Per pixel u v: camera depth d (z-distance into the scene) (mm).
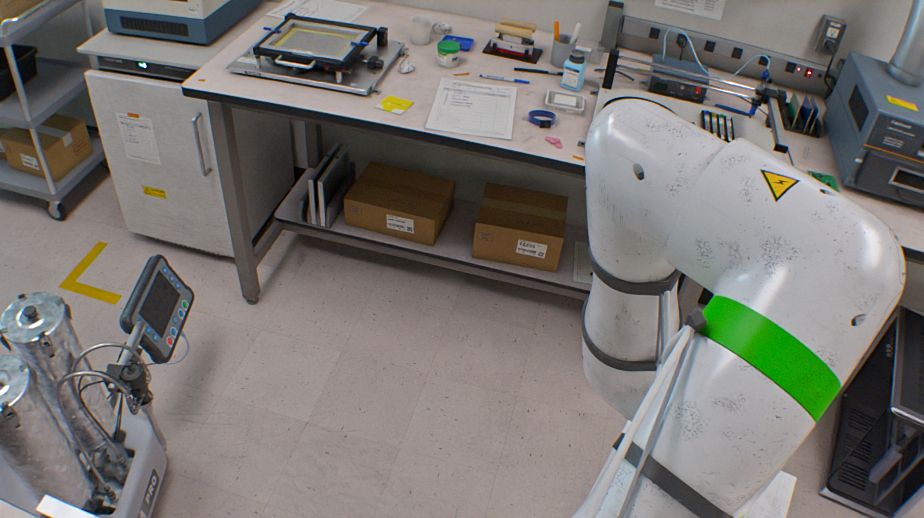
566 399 2277
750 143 535
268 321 2411
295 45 1884
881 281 458
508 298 2594
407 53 2032
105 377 1443
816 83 2107
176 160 2276
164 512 1851
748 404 457
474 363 2356
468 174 2721
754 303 478
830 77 1992
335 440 2089
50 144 2566
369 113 1766
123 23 2071
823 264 462
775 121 1648
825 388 463
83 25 2660
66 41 2738
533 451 2122
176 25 2033
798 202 484
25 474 1379
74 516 681
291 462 2018
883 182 1648
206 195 2352
